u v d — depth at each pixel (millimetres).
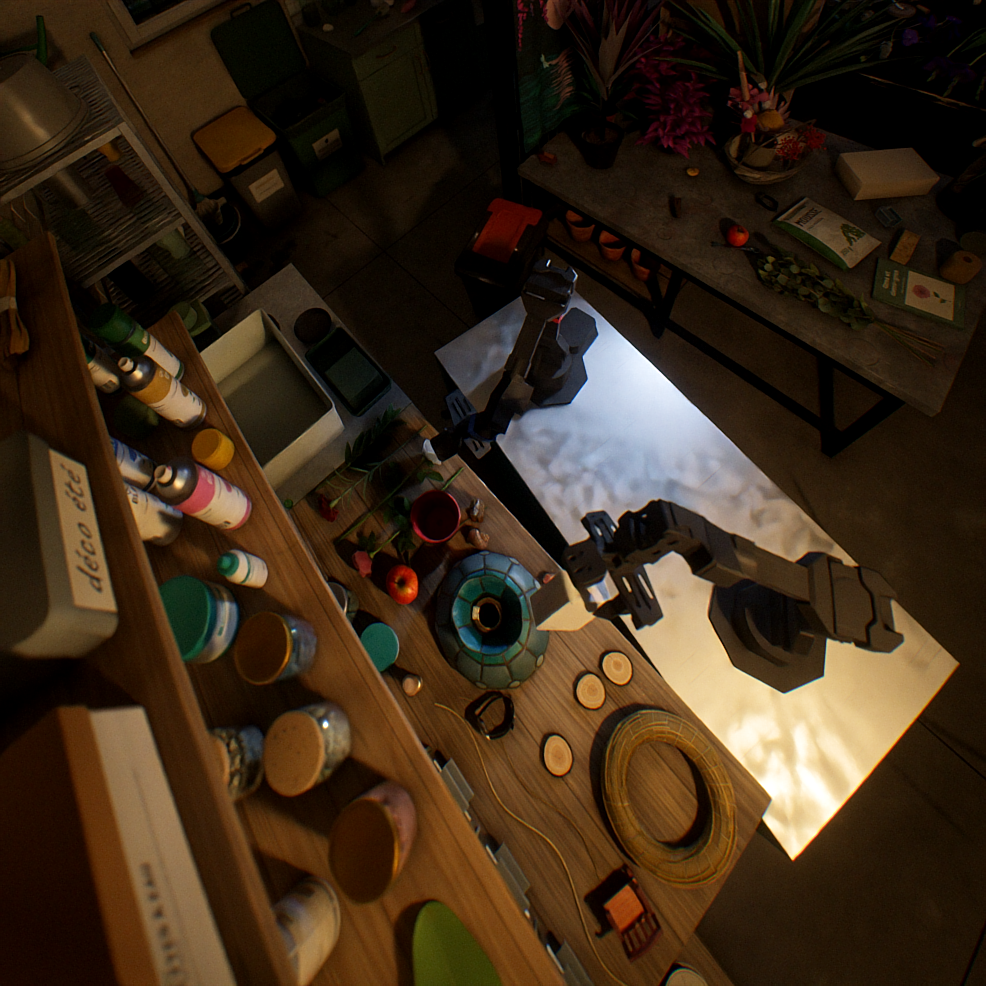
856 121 1895
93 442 567
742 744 758
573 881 655
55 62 2440
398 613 975
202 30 2845
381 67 2942
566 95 2206
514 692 842
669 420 1185
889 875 957
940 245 1459
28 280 809
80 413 600
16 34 2278
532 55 1890
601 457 1165
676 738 725
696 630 888
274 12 3047
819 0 1704
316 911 430
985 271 1362
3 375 671
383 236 2919
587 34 1775
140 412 930
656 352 2068
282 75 3220
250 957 263
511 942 420
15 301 759
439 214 2943
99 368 967
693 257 1669
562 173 2098
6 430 603
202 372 1024
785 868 1012
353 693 601
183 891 277
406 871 473
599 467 1150
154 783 323
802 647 727
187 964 243
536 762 765
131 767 318
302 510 1168
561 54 2030
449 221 2886
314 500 1179
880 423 1650
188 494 662
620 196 1937
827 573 602
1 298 754
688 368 1985
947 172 1636
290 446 1125
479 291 2169
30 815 264
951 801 1008
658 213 1836
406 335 2421
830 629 561
